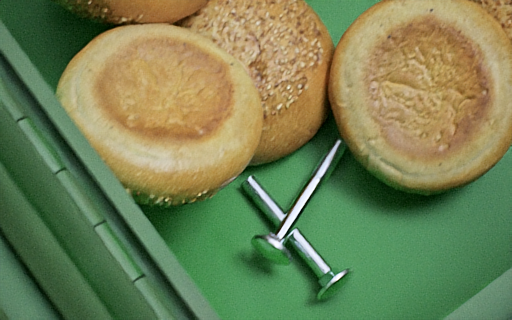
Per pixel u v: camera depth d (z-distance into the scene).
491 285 0.375
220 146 0.480
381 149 0.520
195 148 0.475
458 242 0.545
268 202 0.540
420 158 0.519
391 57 0.523
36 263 0.359
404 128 0.521
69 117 0.375
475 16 0.522
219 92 0.495
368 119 0.522
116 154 0.467
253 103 0.499
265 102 0.525
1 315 0.343
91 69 0.484
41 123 0.381
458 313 0.373
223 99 0.492
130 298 0.359
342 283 0.528
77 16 0.566
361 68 0.522
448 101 0.521
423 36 0.522
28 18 0.566
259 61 0.526
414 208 0.548
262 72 0.526
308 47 0.533
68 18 0.566
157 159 0.469
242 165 0.489
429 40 0.521
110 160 0.467
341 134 0.531
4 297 0.359
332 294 0.531
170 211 0.548
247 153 0.490
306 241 0.536
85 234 0.363
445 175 0.519
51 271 0.358
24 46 0.563
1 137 0.370
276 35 0.529
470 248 0.544
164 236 0.545
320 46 0.536
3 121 0.370
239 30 0.528
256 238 0.525
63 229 0.365
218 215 0.547
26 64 0.379
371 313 0.538
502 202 0.549
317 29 0.539
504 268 0.543
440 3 0.523
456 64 0.521
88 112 0.472
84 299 0.355
